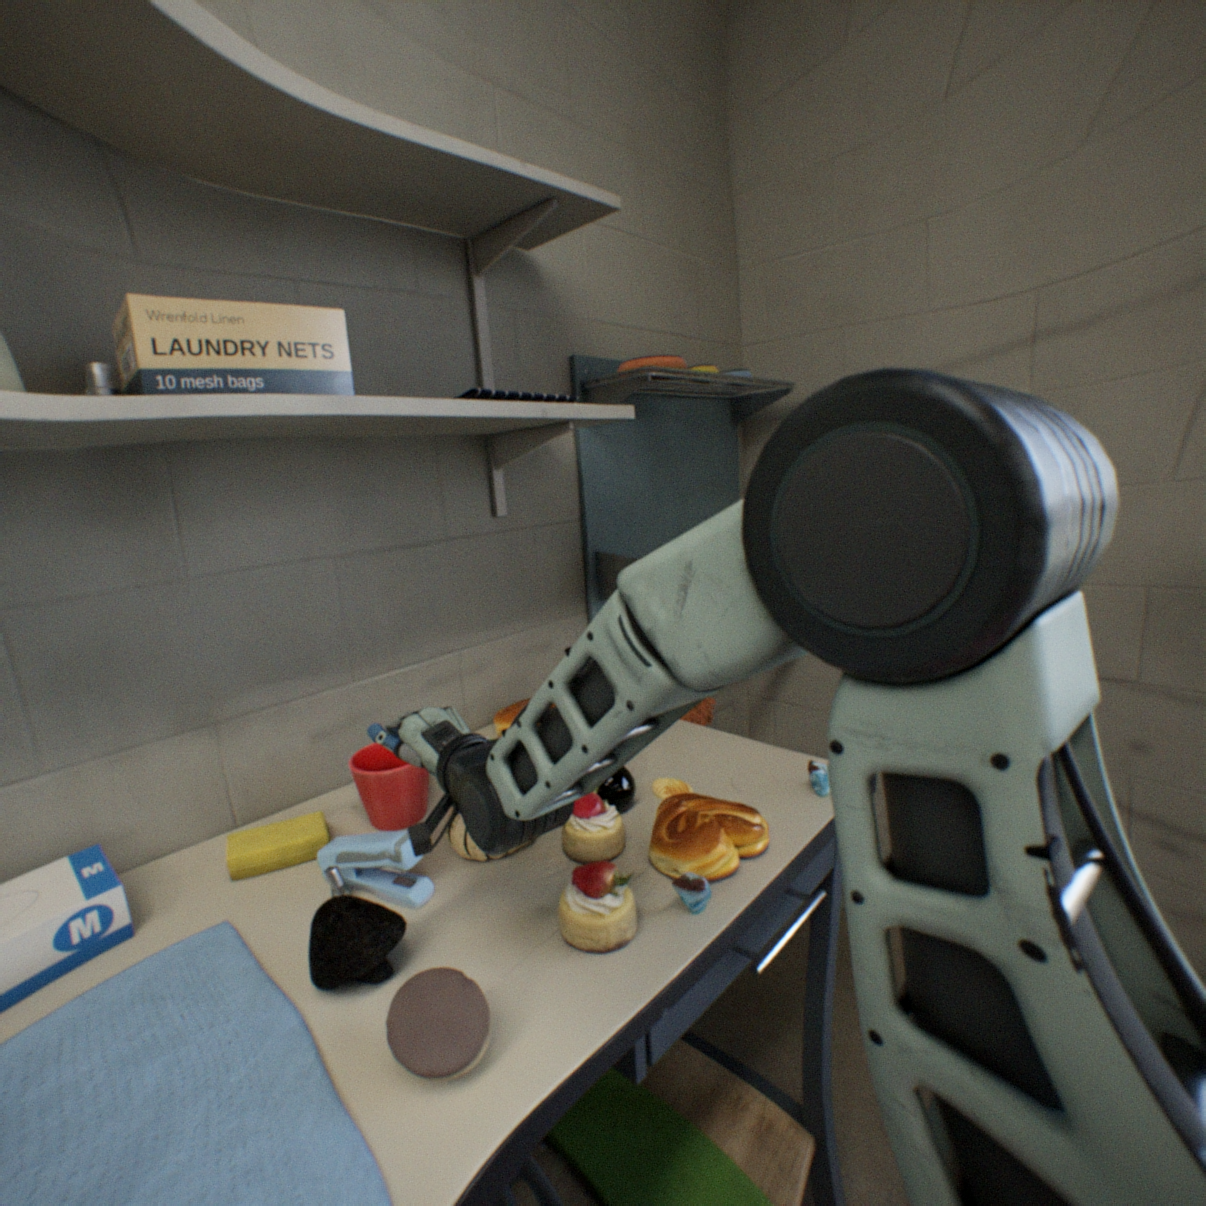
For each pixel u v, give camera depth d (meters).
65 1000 0.578
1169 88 1.110
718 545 0.278
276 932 0.638
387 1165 0.406
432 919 0.650
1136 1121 0.195
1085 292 1.153
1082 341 1.162
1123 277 1.127
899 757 0.223
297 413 0.645
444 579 1.076
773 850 0.720
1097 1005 0.192
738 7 1.504
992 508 0.178
